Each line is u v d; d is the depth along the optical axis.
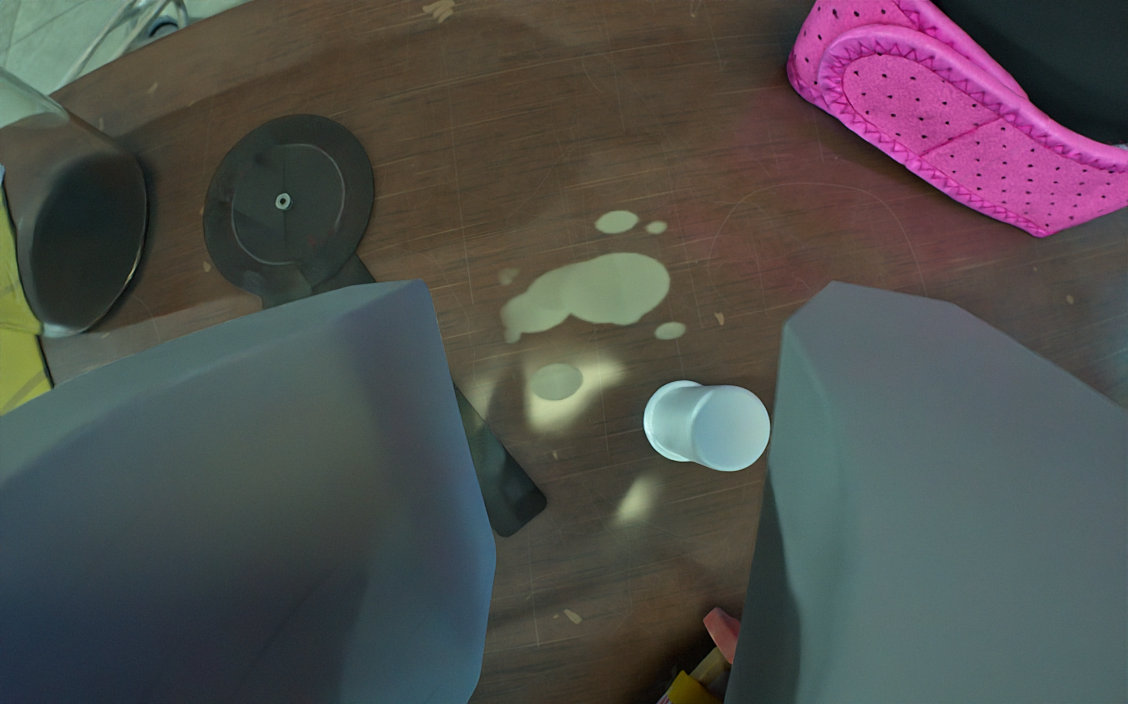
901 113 0.180
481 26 0.219
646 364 0.206
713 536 0.200
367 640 0.061
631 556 0.199
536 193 0.212
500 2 0.220
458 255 0.210
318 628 0.054
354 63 0.218
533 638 0.196
